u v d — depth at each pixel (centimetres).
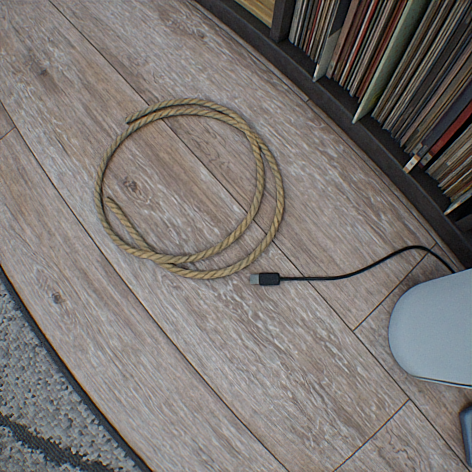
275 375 46.2
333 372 46.5
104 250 49.3
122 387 45.3
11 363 44.7
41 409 43.5
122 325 47.1
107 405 44.7
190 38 57.5
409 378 46.4
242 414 45.0
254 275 48.4
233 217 50.7
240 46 57.3
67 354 46.0
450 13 28.3
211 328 47.4
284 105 54.9
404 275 49.6
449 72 33.9
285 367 46.5
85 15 58.8
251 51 57.1
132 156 52.4
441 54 33.1
